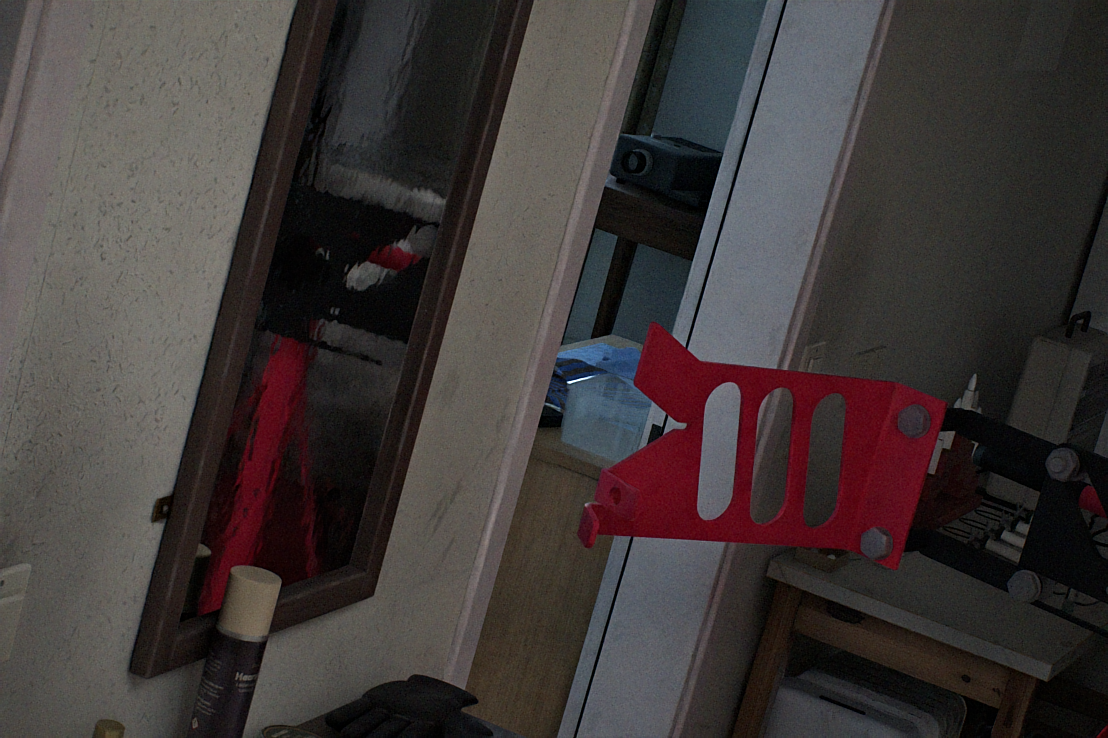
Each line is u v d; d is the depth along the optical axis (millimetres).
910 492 3890
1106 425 5673
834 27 4204
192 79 2487
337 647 3162
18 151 2262
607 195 6889
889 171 4483
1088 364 5212
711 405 4325
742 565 4459
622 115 3373
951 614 4508
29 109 2256
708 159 6985
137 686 2763
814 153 4232
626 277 7291
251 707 3011
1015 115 5073
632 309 7386
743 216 4280
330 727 3143
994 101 4913
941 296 5018
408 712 3123
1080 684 6001
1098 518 5434
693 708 4426
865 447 3903
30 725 2600
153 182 2484
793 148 4243
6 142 2261
